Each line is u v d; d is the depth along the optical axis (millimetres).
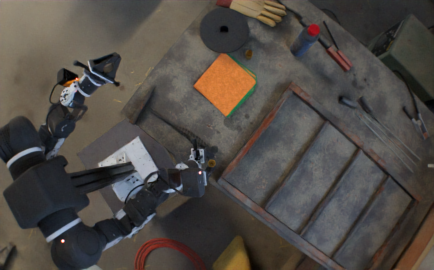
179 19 1768
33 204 487
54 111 724
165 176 668
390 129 889
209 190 1722
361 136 887
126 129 1264
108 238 617
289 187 880
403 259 867
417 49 1136
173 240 1698
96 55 1757
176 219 1714
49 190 505
